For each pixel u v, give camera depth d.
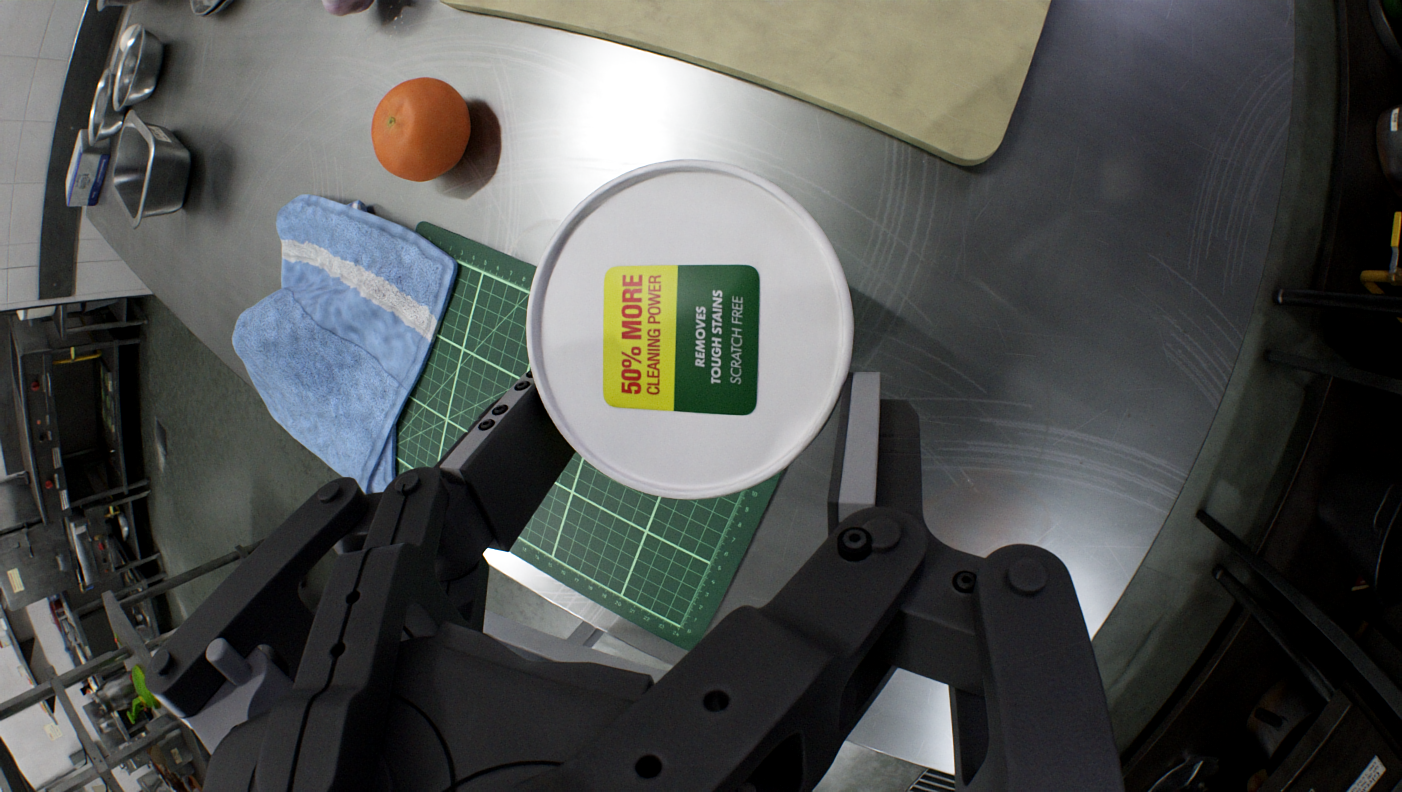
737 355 0.107
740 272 0.106
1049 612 0.052
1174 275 0.216
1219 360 0.213
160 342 2.127
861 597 0.061
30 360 1.461
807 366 0.104
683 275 0.109
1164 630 0.993
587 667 0.060
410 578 0.072
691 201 0.108
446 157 0.296
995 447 0.258
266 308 0.334
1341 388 0.593
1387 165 0.493
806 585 0.064
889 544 0.065
